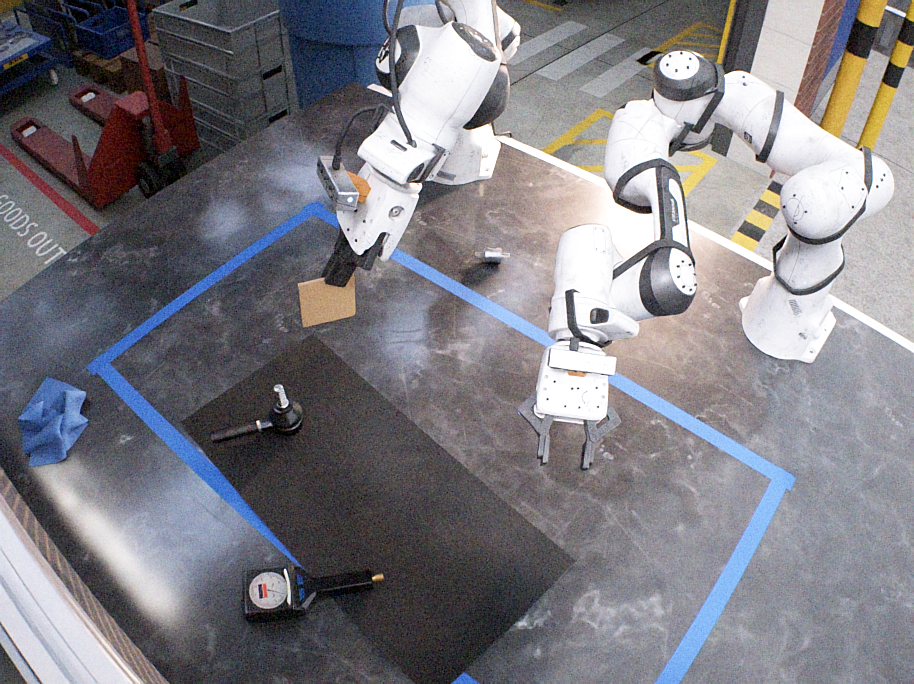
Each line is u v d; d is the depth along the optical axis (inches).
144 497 38.40
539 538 37.62
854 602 34.44
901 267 97.60
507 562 36.63
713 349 47.32
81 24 130.19
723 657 32.83
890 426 42.90
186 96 102.44
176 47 101.30
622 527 38.20
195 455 40.56
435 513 38.54
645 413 43.55
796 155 39.98
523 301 49.92
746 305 49.23
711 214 103.29
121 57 116.14
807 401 44.35
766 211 104.75
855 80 99.94
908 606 33.93
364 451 41.14
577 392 37.47
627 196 43.48
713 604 34.92
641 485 40.04
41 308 48.58
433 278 51.26
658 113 44.27
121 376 44.40
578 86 129.48
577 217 56.61
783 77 98.03
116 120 93.32
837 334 48.69
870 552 36.55
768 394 44.72
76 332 46.98
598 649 33.41
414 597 35.16
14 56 121.15
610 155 43.94
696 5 168.70
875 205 37.73
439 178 58.96
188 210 56.53
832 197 35.78
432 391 44.38
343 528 37.72
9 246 96.00
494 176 60.14
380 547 37.04
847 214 36.49
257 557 36.38
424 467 40.53
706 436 42.40
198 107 107.60
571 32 148.07
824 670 31.84
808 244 39.45
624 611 34.82
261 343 46.70
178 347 46.28
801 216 36.87
